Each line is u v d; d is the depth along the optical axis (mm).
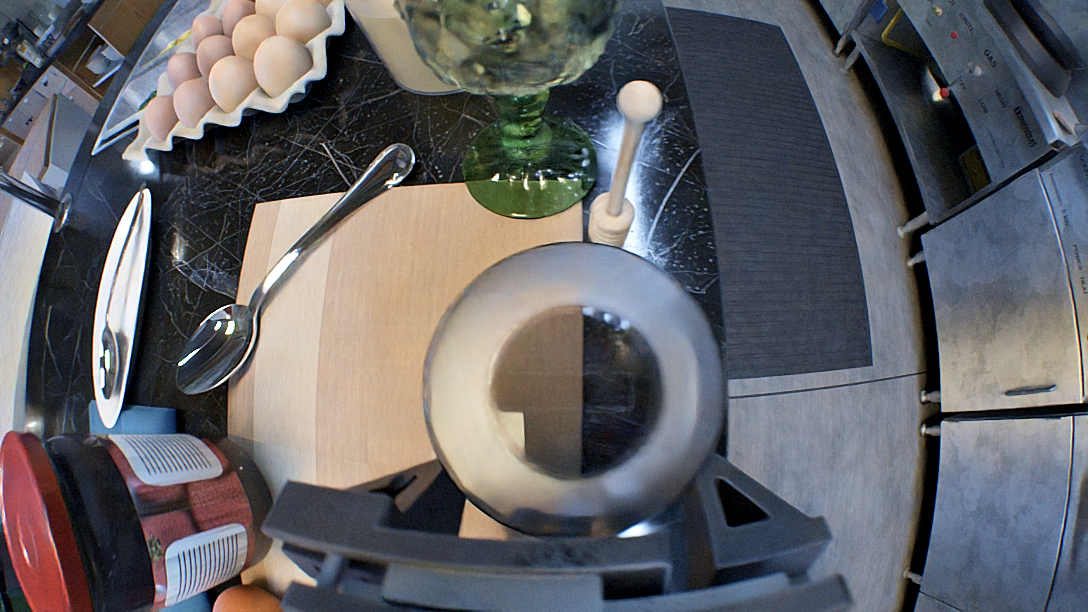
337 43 258
